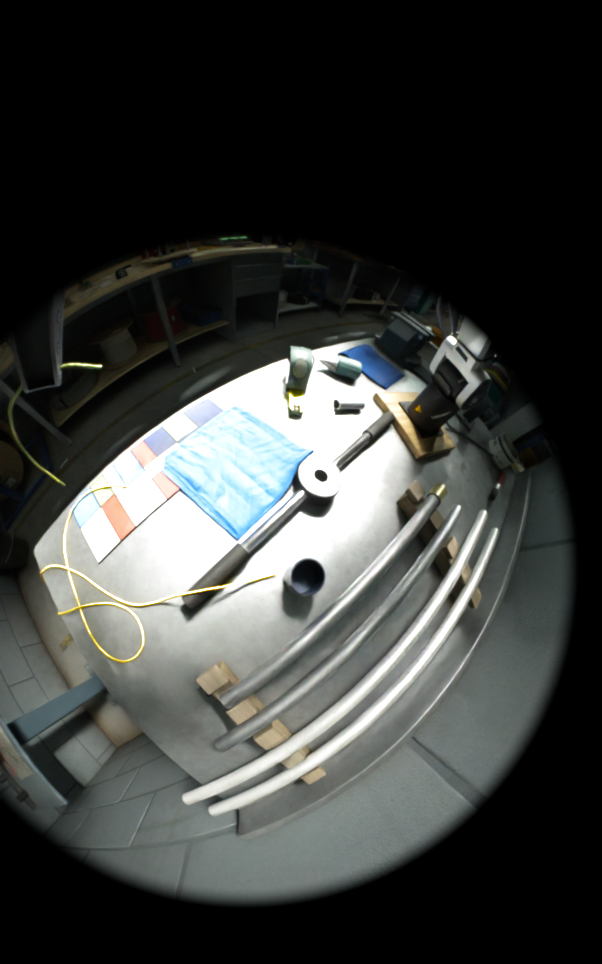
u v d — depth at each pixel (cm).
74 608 26.0
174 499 27.9
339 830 13.1
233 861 13.8
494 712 11.3
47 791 24.8
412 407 26.0
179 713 25.4
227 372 128.8
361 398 29.8
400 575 26.9
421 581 26.8
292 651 21.3
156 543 27.4
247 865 12.5
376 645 26.1
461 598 22.1
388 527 27.5
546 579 12.8
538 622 11.7
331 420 29.2
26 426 111.1
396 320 22.1
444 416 22.0
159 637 26.4
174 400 126.3
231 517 27.2
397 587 22.5
